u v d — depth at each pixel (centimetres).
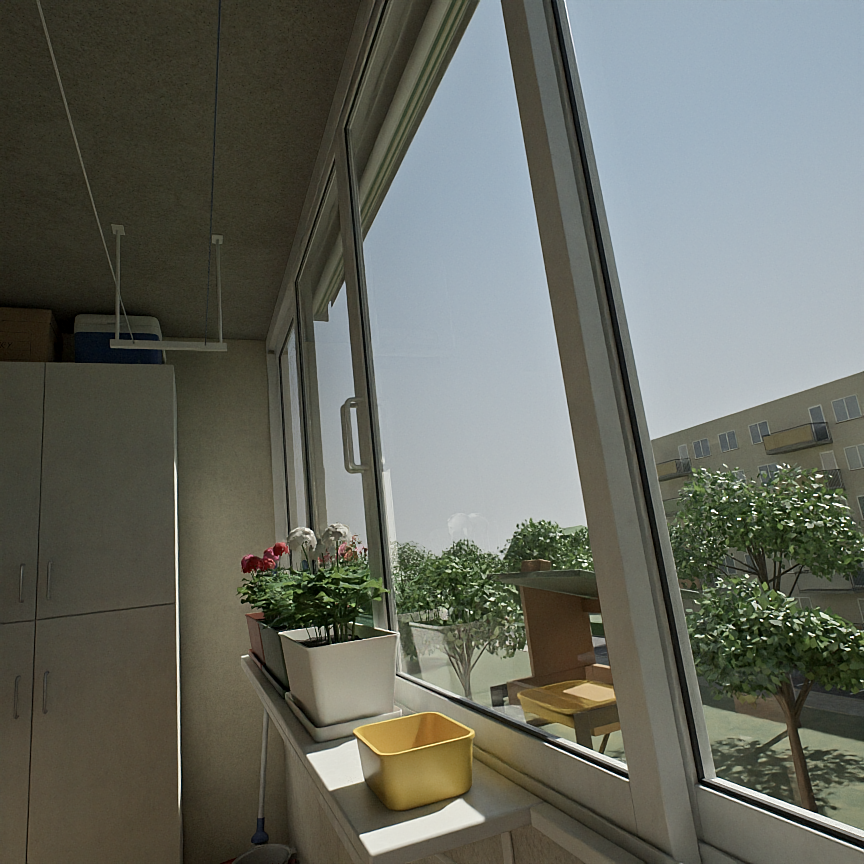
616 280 64.7
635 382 62.1
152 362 258.2
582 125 68.8
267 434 300.0
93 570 220.5
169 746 215.7
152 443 238.7
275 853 226.2
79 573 218.7
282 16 133.0
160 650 222.0
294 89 153.3
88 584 218.8
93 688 211.6
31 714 203.6
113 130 160.0
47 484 221.9
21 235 200.7
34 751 201.3
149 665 219.6
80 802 202.4
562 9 72.7
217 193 190.6
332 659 102.4
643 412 61.5
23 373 228.1
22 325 239.8
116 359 253.2
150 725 215.1
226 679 266.3
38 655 208.2
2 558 211.3
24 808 196.7
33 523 217.3
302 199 198.5
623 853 53.5
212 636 268.5
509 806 66.1
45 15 126.7
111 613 219.2
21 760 199.5
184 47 137.9
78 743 206.2
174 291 250.0
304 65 146.4
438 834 61.6
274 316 277.1
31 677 206.0
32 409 226.2
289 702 126.3
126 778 208.7
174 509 235.7
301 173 185.6
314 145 174.1
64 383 232.4
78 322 251.7
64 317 261.8
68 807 200.9
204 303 263.6
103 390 236.9
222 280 245.4
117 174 176.9
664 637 55.8
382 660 105.6
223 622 271.6
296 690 122.8
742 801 48.5
